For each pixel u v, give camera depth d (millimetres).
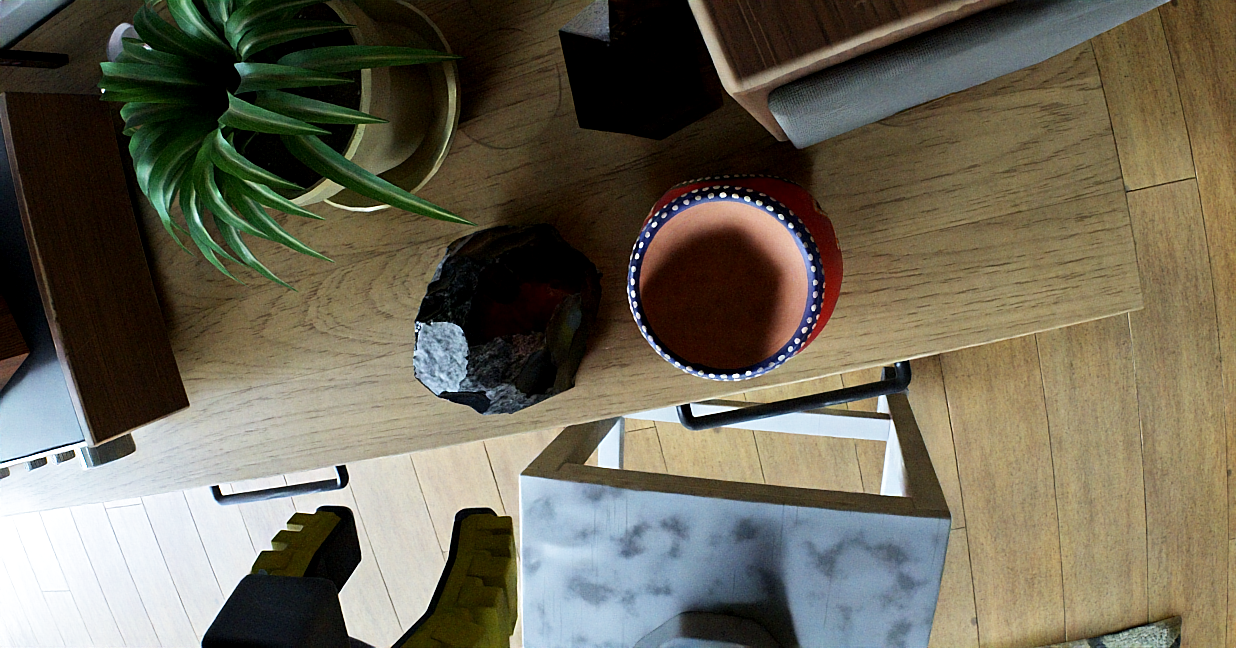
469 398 452
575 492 698
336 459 584
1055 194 423
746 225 372
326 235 548
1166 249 936
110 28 567
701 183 404
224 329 589
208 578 1488
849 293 466
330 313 560
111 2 562
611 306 505
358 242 543
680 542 682
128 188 590
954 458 1070
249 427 601
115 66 336
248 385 593
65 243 505
